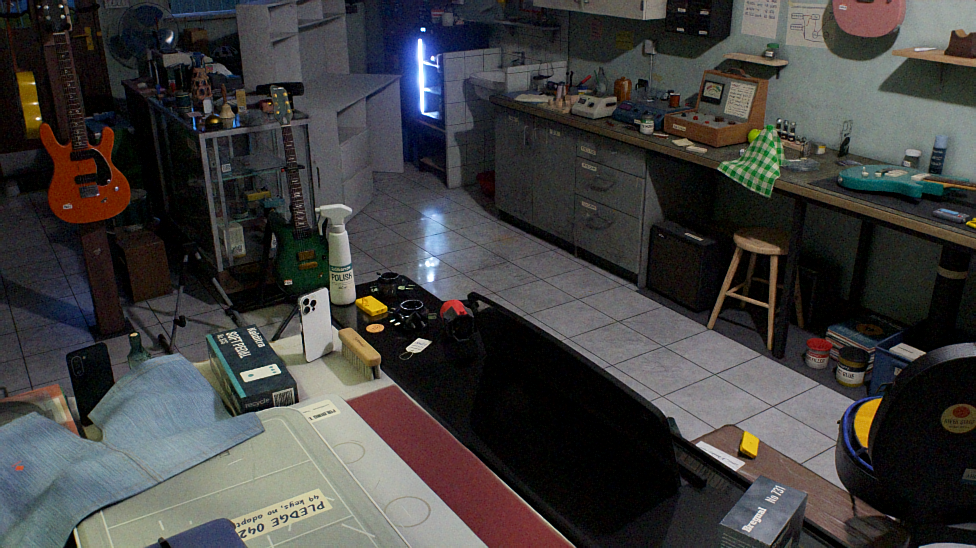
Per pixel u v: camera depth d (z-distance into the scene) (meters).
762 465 2.085
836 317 3.959
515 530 1.205
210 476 1.189
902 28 3.365
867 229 3.653
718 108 3.992
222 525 0.905
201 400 1.443
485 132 5.932
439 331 1.827
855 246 3.788
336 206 1.877
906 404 1.712
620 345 3.733
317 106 5.027
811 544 1.403
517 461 1.386
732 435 2.208
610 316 4.006
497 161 5.118
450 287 4.338
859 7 3.361
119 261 4.235
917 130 3.412
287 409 1.357
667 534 1.216
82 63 6.327
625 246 4.283
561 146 4.545
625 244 4.279
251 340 1.603
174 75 4.696
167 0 6.501
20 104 3.389
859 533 1.844
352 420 1.405
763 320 3.938
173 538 0.886
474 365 1.687
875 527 1.862
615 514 1.259
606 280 4.404
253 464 1.215
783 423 3.141
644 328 3.886
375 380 1.609
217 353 1.555
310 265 3.829
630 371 3.518
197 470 1.202
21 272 4.575
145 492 1.154
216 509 1.121
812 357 3.498
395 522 1.165
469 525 1.215
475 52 5.670
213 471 1.199
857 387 3.365
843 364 3.353
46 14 3.174
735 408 3.243
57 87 3.401
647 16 4.179
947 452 1.739
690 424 3.144
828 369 3.503
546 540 1.183
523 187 4.944
